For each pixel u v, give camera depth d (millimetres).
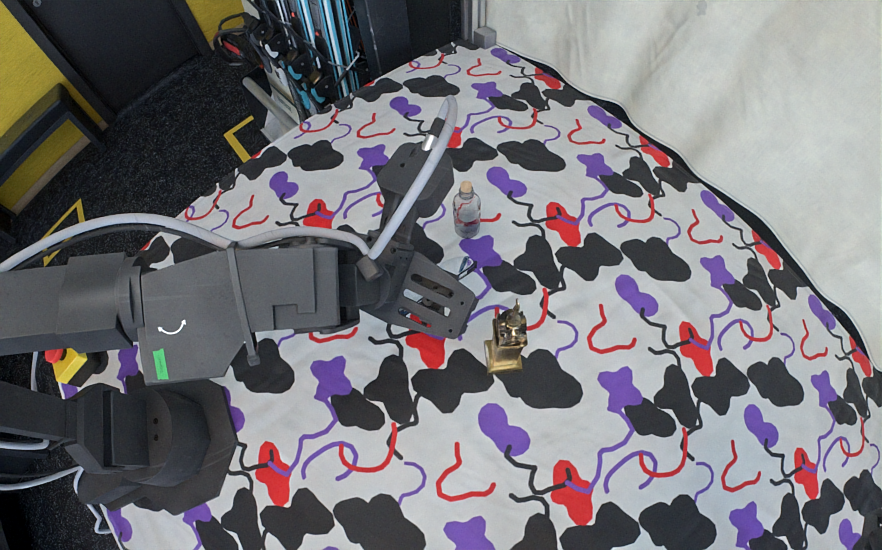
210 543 406
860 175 374
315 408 468
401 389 478
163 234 555
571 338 503
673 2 416
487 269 533
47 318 121
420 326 306
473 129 622
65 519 1036
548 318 511
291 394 473
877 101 291
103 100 1669
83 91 1473
